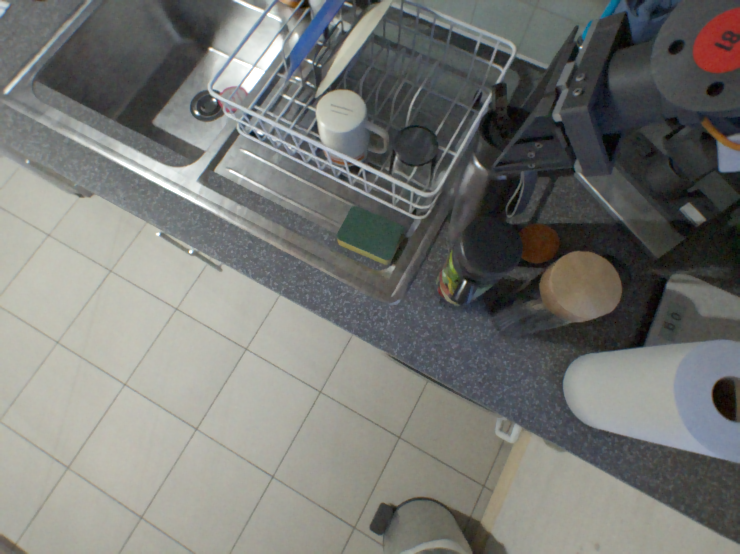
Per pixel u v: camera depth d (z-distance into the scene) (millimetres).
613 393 460
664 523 672
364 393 1461
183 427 1442
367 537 1339
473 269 404
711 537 584
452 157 691
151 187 686
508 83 725
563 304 389
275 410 1451
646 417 408
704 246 640
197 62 961
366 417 1439
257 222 663
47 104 733
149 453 1421
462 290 431
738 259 627
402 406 1447
